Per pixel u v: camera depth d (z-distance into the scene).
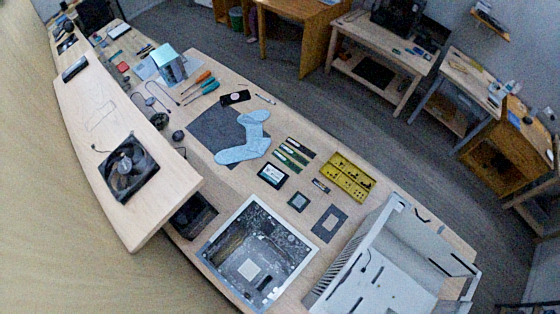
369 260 0.702
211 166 0.857
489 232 1.621
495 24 1.069
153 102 0.983
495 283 1.406
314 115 2.077
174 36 2.652
